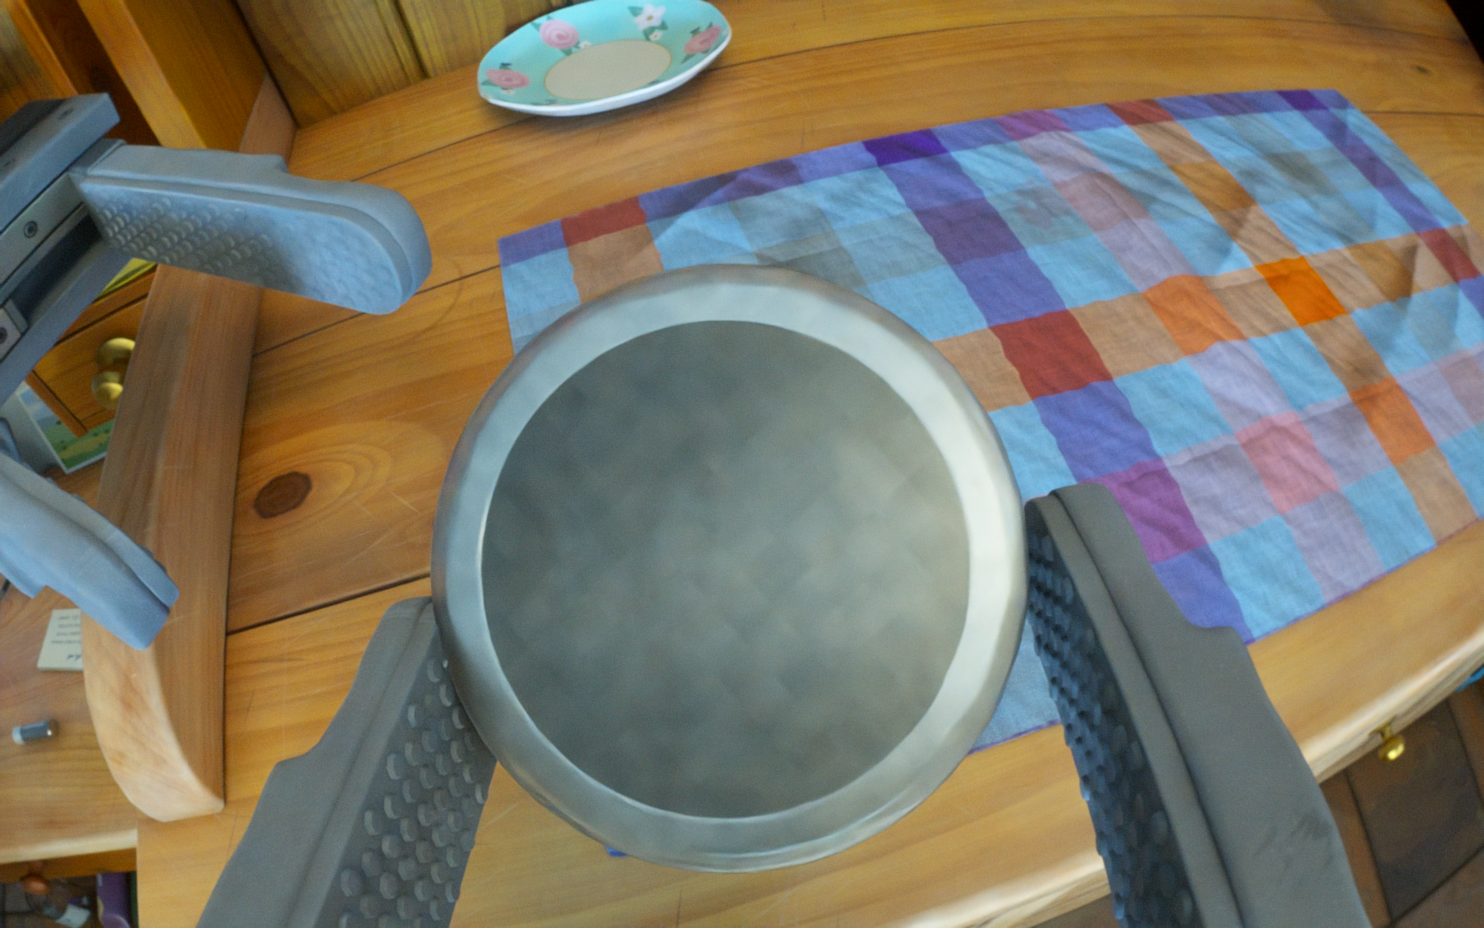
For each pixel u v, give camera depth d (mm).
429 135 485
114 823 531
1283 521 246
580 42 497
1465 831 839
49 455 759
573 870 245
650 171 414
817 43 461
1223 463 263
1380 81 375
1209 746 61
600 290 369
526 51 492
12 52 420
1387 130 345
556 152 441
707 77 457
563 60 490
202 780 267
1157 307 305
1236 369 278
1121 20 438
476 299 387
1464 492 226
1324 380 269
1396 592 220
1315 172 332
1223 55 404
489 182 439
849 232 360
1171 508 260
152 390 323
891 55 441
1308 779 54
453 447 341
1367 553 229
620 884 240
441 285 399
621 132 440
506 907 243
